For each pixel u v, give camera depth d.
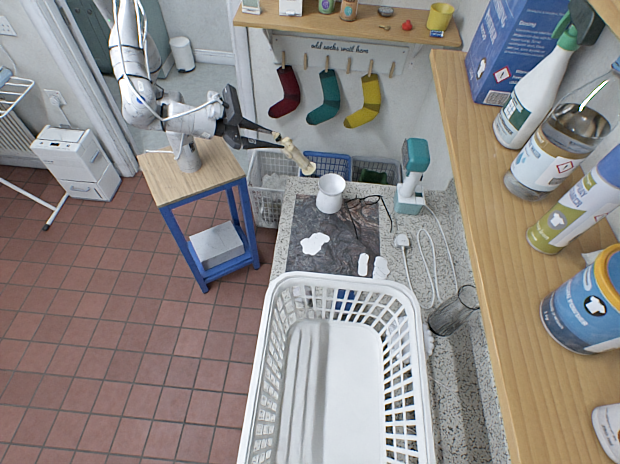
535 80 0.586
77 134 1.989
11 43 1.691
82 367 1.730
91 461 1.518
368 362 0.937
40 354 1.755
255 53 1.627
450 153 0.674
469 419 0.873
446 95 0.761
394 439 0.773
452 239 1.181
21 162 2.412
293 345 0.952
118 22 0.750
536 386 0.427
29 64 1.780
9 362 1.726
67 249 2.098
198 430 1.604
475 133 0.693
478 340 0.946
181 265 2.076
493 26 0.698
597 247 0.550
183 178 1.362
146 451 1.549
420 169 1.025
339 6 1.387
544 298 0.488
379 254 1.132
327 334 0.974
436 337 0.987
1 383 1.672
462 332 0.999
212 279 1.900
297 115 1.900
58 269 2.021
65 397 1.652
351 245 1.146
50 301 1.912
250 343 1.838
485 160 0.650
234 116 0.799
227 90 0.846
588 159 0.642
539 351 0.451
